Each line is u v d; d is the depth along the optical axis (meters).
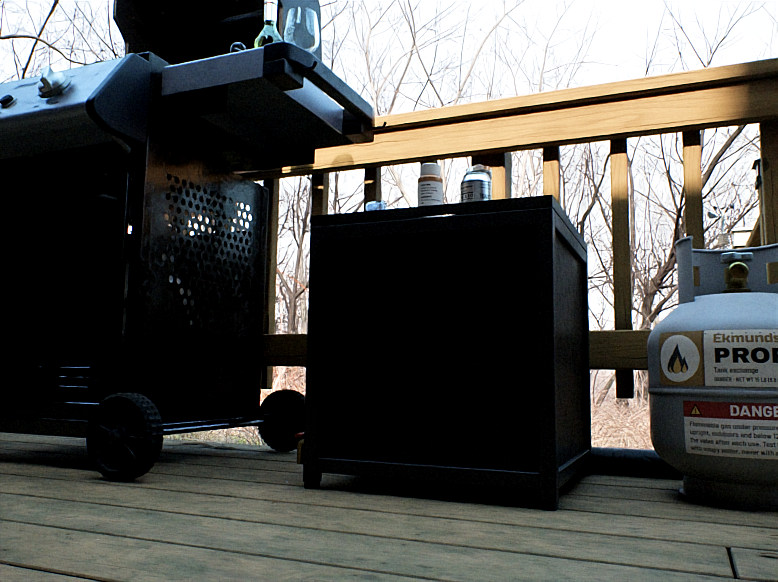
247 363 1.775
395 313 1.200
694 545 0.848
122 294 1.423
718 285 1.324
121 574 0.687
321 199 1.934
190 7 2.260
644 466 1.428
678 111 1.547
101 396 1.401
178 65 1.463
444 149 1.763
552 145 1.674
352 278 1.242
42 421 1.450
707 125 1.527
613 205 1.616
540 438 1.068
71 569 0.701
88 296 1.448
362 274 1.235
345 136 1.777
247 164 1.822
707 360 1.103
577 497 1.175
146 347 1.442
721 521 0.993
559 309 1.190
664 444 1.167
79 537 0.837
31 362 1.491
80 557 0.747
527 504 1.103
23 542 0.808
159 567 0.714
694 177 1.553
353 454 1.200
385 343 1.201
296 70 1.384
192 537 0.849
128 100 1.385
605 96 1.603
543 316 1.089
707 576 0.714
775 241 1.473
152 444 1.252
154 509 1.021
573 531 0.921
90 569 0.703
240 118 1.736
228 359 1.701
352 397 1.214
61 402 1.440
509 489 1.251
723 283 1.323
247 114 1.746
